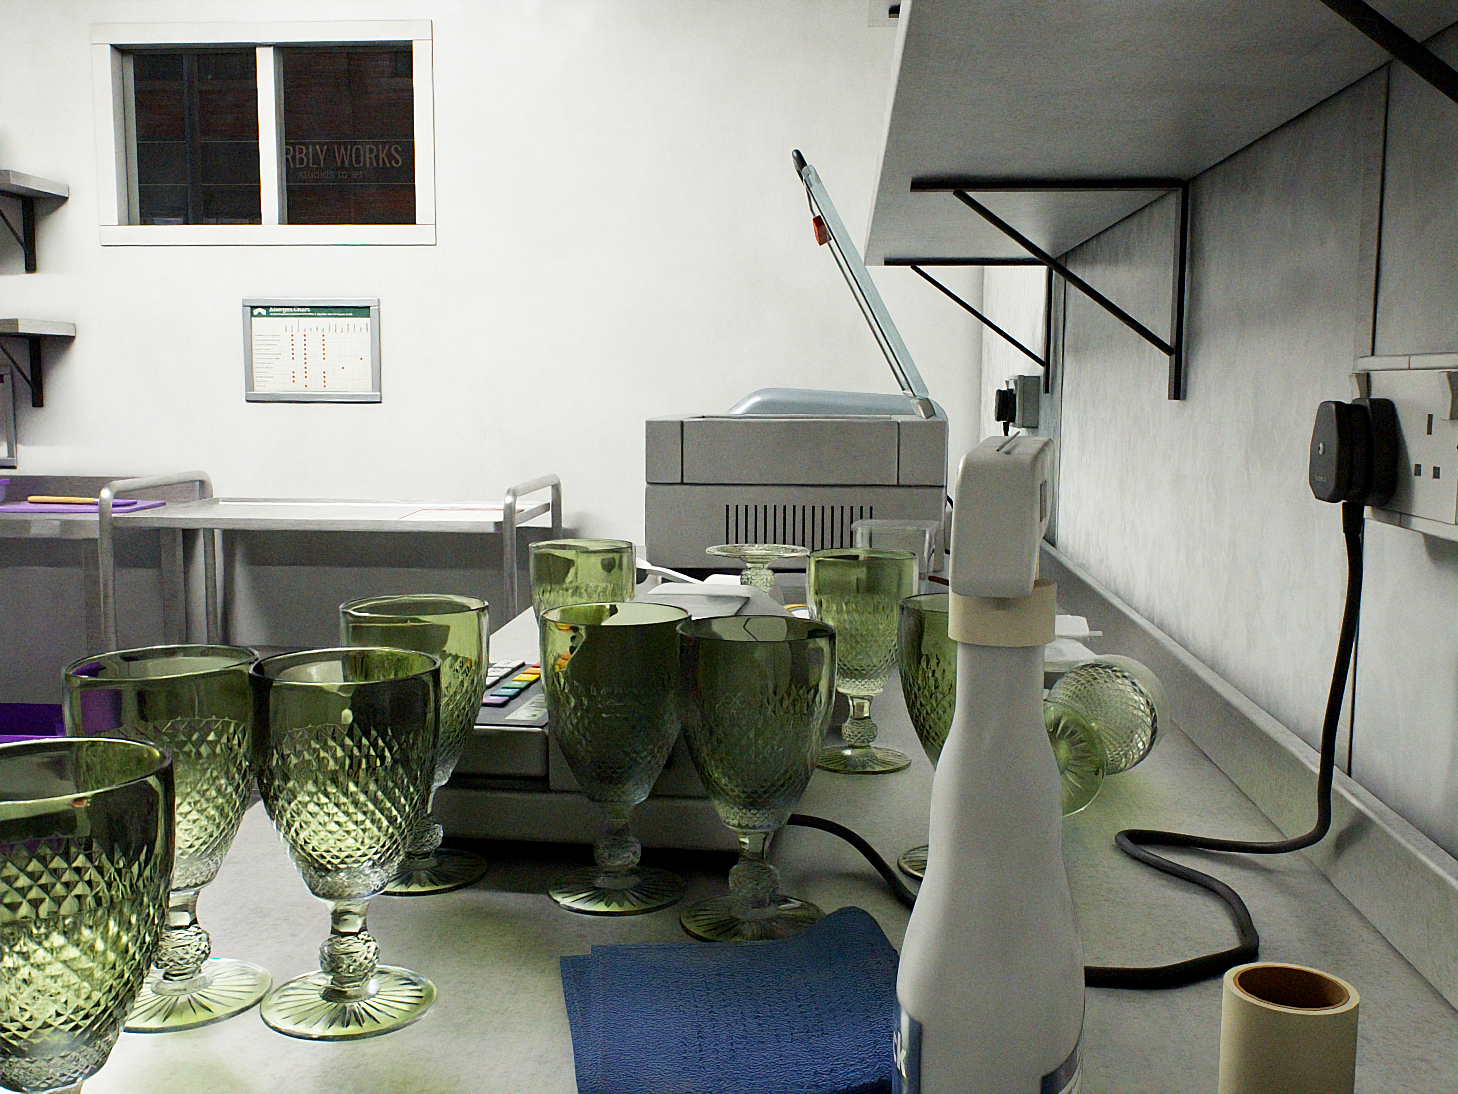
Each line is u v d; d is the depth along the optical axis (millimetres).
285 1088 593
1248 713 1018
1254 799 996
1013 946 425
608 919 782
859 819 963
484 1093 590
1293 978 564
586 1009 650
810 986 663
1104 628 1569
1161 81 881
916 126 1039
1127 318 1325
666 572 2030
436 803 894
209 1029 647
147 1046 630
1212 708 1111
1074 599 1772
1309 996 562
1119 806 996
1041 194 1406
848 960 671
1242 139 1086
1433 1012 671
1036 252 1325
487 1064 615
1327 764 786
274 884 833
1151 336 1326
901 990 443
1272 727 972
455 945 744
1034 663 448
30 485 3459
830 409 2878
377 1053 624
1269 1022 529
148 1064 613
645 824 876
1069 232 1756
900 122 1023
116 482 2951
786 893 823
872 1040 598
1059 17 728
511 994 685
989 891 431
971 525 421
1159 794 1026
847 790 1032
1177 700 1226
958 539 421
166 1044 632
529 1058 620
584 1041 618
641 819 876
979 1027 420
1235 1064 542
